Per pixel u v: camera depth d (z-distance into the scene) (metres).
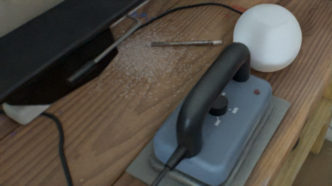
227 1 0.731
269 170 0.478
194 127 0.387
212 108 0.451
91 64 0.430
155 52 0.612
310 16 0.720
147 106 0.533
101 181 0.447
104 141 0.486
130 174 0.453
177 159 0.391
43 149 0.470
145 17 0.673
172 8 0.699
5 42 0.411
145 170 0.451
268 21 0.546
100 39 0.464
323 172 1.463
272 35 0.541
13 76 0.378
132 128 0.504
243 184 0.450
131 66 0.585
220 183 0.426
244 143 0.454
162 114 0.525
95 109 0.521
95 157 0.469
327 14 0.730
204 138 0.434
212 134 0.439
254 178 0.468
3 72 0.381
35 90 0.405
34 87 0.402
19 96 0.389
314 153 1.521
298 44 0.567
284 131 0.524
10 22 0.615
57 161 0.460
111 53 0.492
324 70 0.618
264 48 0.543
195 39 0.643
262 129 0.510
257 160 0.475
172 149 0.422
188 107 0.386
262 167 0.480
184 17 0.683
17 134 0.481
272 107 0.528
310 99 0.570
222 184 0.434
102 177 0.451
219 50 0.629
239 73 0.486
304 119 0.544
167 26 0.661
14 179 0.439
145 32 0.644
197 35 0.651
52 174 0.447
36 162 0.456
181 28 0.661
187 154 0.406
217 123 0.450
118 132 0.498
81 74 0.420
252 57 0.555
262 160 0.488
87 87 0.547
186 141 0.395
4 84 0.370
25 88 0.392
